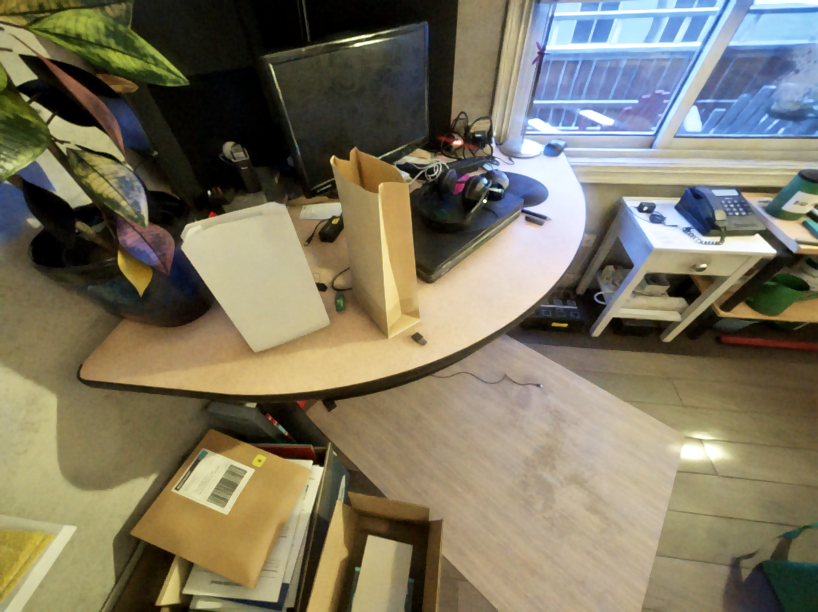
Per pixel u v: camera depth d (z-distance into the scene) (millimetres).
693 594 884
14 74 483
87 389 612
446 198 811
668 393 1277
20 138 308
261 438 1043
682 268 1120
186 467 764
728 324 1415
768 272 1117
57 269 441
